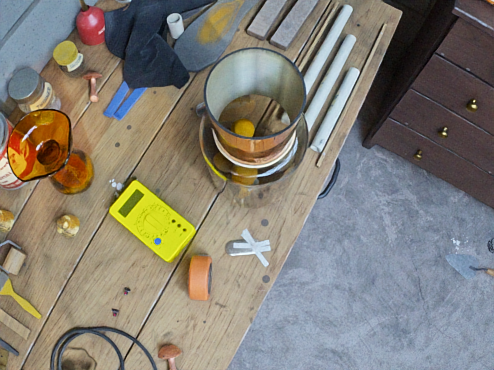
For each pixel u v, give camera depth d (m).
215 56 0.749
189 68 0.742
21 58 0.696
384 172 1.597
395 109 1.254
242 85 0.489
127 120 0.726
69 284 0.641
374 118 1.666
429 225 1.533
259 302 0.634
